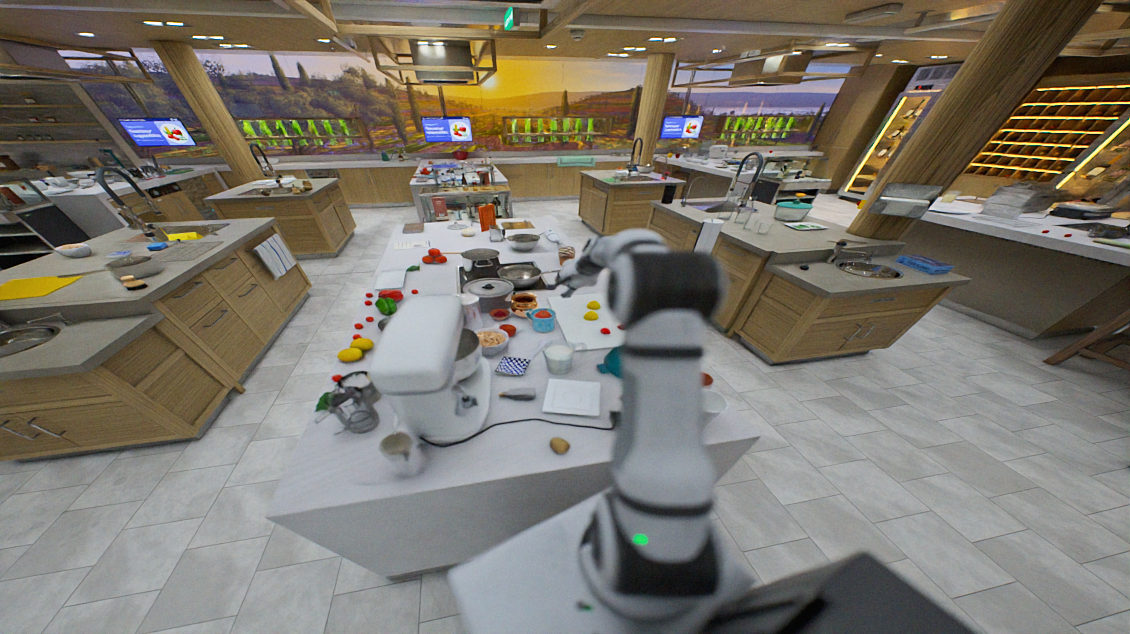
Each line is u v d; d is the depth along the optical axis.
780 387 2.191
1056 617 1.191
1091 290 2.321
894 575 0.295
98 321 1.578
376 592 1.259
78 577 1.302
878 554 1.363
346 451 0.845
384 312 1.373
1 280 1.763
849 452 1.771
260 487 1.614
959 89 1.773
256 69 4.985
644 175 4.655
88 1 2.085
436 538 1.011
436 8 2.372
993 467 1.694
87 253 2.058
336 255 4.209
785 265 2.133
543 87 5.761
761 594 0.408
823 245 2.193
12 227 3.462
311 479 0.781
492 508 0.912
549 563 0.445
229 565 1.335
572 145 6.501
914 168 2.010
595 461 0.819
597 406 0.953
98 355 1.376
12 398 1.400
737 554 1.364
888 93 6.029
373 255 4.247
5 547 1.393
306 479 0.781
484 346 1.136
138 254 2.085
